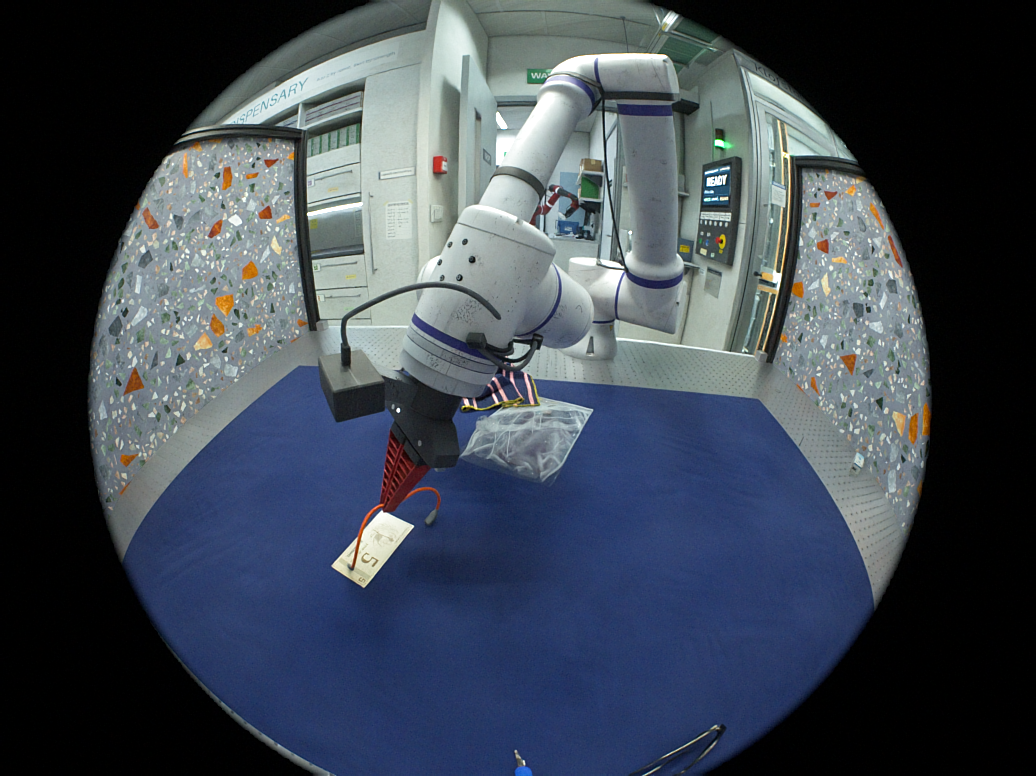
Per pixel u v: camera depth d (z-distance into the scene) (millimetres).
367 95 1126
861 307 543
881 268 407
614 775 156
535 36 1517
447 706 243
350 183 1401
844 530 377
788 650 234
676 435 666
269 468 537
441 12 774
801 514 440
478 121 1553
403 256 1594
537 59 1663
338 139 1304
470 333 279
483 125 1635
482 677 278
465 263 269
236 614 278
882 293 430
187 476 475
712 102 1223
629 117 472
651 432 676
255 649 245
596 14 1028
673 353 1076
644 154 522
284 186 874
